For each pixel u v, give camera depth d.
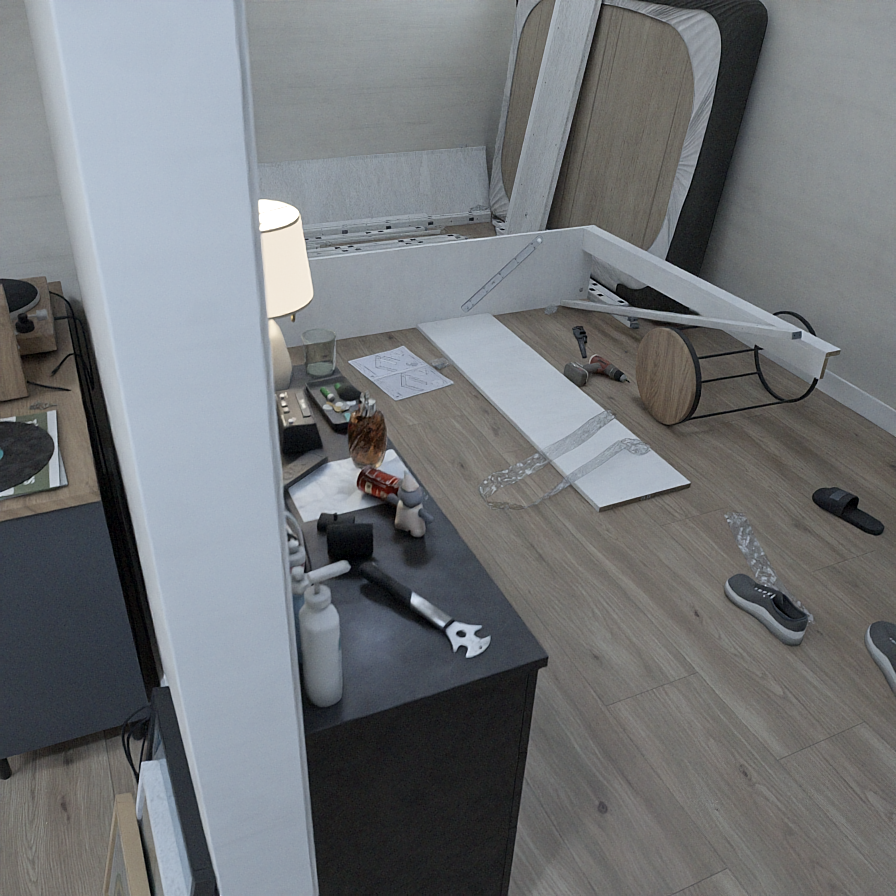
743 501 3.077
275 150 5.248
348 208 5.478
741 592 2.594
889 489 3.174
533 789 2.042
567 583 2.673
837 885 1.854
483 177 5.811
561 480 3.119
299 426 1.714
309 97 5.171
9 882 1.793
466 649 1.305
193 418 0.751
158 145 0.626
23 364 2.116
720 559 2.796
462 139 5.721
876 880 1.865
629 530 2.911
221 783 1.005
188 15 0.591
